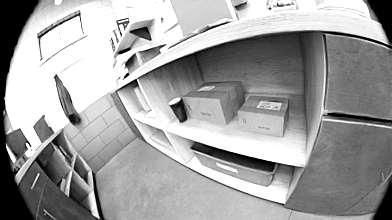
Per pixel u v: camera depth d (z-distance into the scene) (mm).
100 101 1442
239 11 551
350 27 51
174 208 739
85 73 1185
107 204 814
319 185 242
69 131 1048
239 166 587
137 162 1348
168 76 787
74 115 1057
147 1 827
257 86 781
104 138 1516
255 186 626
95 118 1395
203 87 783
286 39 489
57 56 725
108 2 1080
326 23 85
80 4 681
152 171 1153
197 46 274
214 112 629
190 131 685
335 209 205
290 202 389
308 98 407
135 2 903
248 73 769
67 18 620
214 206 688
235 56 752
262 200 606
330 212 232
